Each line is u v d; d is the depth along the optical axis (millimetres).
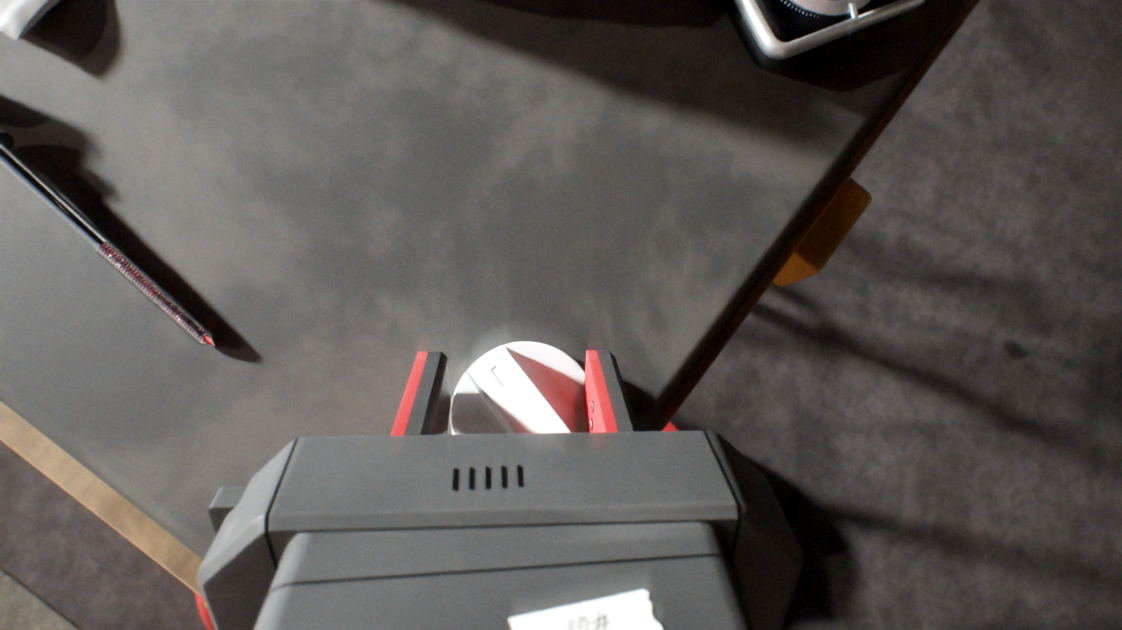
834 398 1029
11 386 199
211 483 203
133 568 862
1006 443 1060
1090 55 1185
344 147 223
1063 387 1088
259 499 123
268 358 210
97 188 210
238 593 122
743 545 125
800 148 247
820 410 1023
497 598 105
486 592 106
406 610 102
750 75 248
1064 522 1056
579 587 107
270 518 115
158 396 204
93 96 214
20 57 212
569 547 114
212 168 216
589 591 107
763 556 127
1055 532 1051
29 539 850
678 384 230
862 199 301
